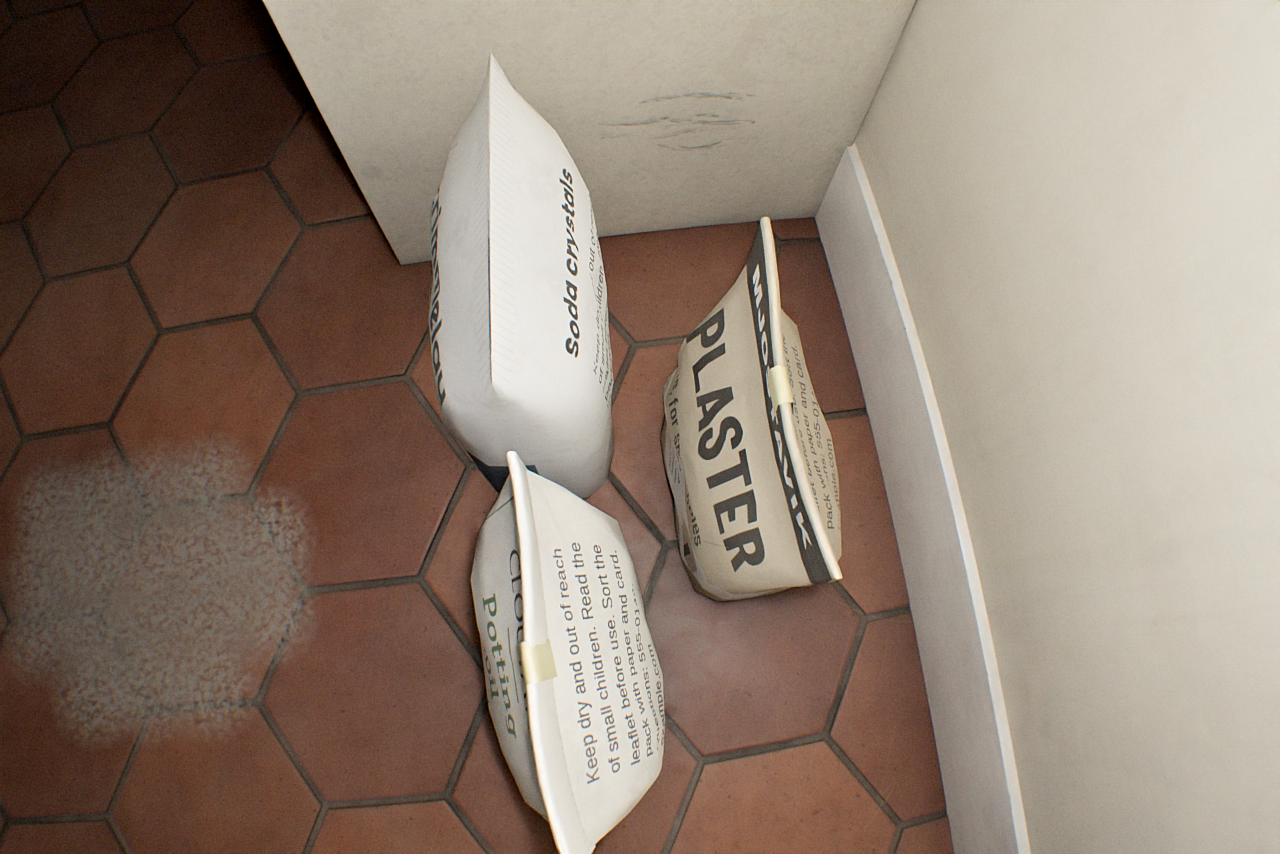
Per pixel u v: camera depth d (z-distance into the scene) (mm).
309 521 499
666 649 486
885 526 519
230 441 513
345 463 513
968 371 396
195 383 525
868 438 539
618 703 306
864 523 519
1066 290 295
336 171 589
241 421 518
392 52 351
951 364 415
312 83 358
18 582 469
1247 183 190
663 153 482
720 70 409
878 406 522
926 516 462
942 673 456
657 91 420
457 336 290
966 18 327
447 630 482
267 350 536
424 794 449
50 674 451
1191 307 223
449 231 311
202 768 441
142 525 491
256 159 592
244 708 456
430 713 464
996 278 351
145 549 484
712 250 580
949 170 378
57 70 621
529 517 281
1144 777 266
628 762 298
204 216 571
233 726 451
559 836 240
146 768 437
